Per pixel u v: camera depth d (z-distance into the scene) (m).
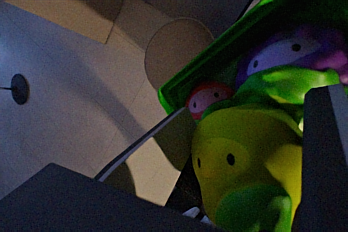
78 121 1.645
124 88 1.354
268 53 0.078
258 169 0.058
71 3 1.028
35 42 1.820
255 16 0.081
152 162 0.071
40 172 0.053
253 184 0.058
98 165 1.584
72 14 1.068
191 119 0.094
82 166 1.690
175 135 0.083
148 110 1.276
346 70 0.066
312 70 0.066
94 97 1.514
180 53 0.632
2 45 2.123
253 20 0.084
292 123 0.070
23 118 2.099
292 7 0.084
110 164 0.061
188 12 0.765
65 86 1.678
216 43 0.093
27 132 2.093
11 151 2.328
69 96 1.666
